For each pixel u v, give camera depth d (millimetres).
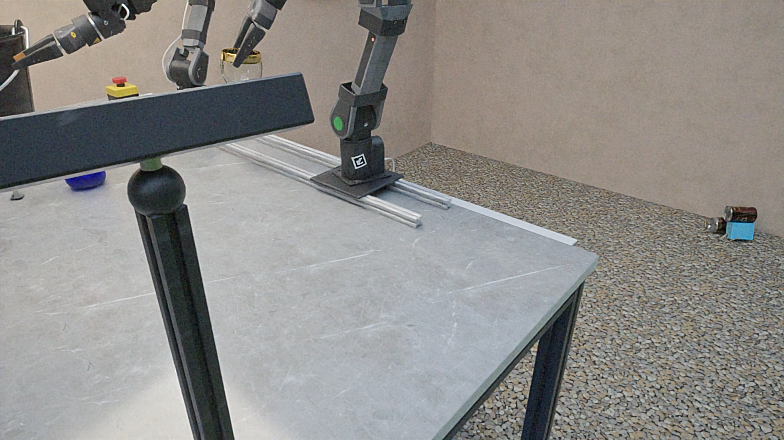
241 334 698
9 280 804
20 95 1238
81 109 226
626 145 2824
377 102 992
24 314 732
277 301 761
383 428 566
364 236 925
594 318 1983
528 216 2698
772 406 1616
